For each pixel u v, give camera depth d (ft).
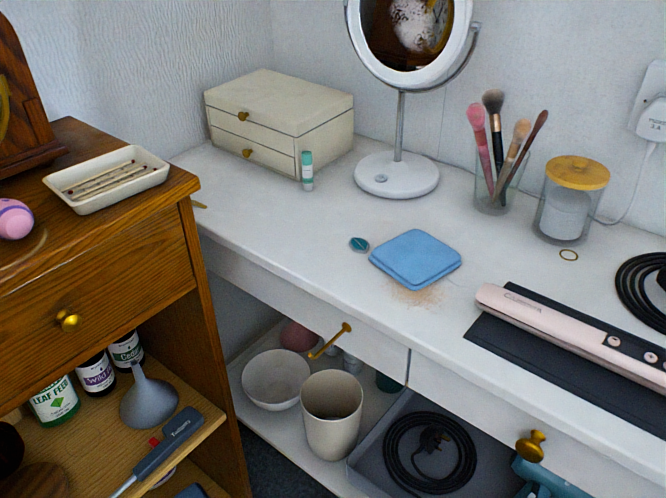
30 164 2.104
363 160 3.050
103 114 2.821
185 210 2.218
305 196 2.868
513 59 2.623
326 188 2.928
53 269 1.852
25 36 2.392
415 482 3.449
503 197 2.672
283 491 4.185
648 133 2.229
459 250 2.488
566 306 2.174
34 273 1.748
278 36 3.514
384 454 3.605
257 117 2.931
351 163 3.140
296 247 2.522
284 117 2.832
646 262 2.373
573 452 1.934
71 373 3.192
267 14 3.436
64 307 1.944
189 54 3.094
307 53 3.429
